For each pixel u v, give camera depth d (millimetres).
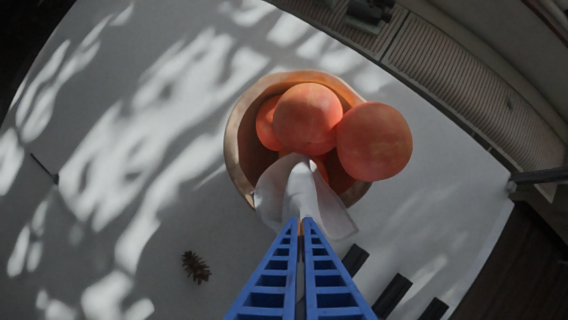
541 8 497
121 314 487
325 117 275
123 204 519
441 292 453
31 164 554
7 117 587
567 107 694
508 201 468
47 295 503
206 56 549
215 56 548
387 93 513
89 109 556
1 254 529
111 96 555
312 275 82
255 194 316
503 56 804
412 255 469
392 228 480
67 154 546
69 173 539
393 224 480
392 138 234
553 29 499
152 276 496
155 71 554
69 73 578
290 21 547
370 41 827
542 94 774
